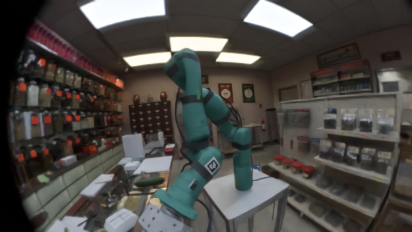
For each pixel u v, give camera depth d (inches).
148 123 121.41
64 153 29.91
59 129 27.02
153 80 130.11
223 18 63.05
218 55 120.05
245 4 50.53
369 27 36.03
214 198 21.94
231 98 164.48
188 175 10.81
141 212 15.69
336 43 76.60
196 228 45.97
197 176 10.96
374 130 23.30
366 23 34.36
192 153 13.78
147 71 126.40
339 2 30.89
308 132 55.38
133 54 82.55
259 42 96.23
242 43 98.06
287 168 61.75
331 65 90.07
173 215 8.06
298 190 59.47
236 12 57.69
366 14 26.93
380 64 43.34
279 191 21.72
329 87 98.15
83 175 36.54
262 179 27.48
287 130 69.82
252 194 22.23
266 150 157.13
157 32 64.83
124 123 120.55
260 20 64.85
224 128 22.03
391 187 12.94
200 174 11.17
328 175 43.84
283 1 44.86
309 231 34.49
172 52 98.92
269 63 149.22
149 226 7.08
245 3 49.70
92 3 17.17
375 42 40.41
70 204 18.90
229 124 23.10
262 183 25.75
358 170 24.11
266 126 186.13
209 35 81.80
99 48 53.25
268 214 52.07
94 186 17.27
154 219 7.69
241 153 22.74
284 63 147.32
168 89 137.32
